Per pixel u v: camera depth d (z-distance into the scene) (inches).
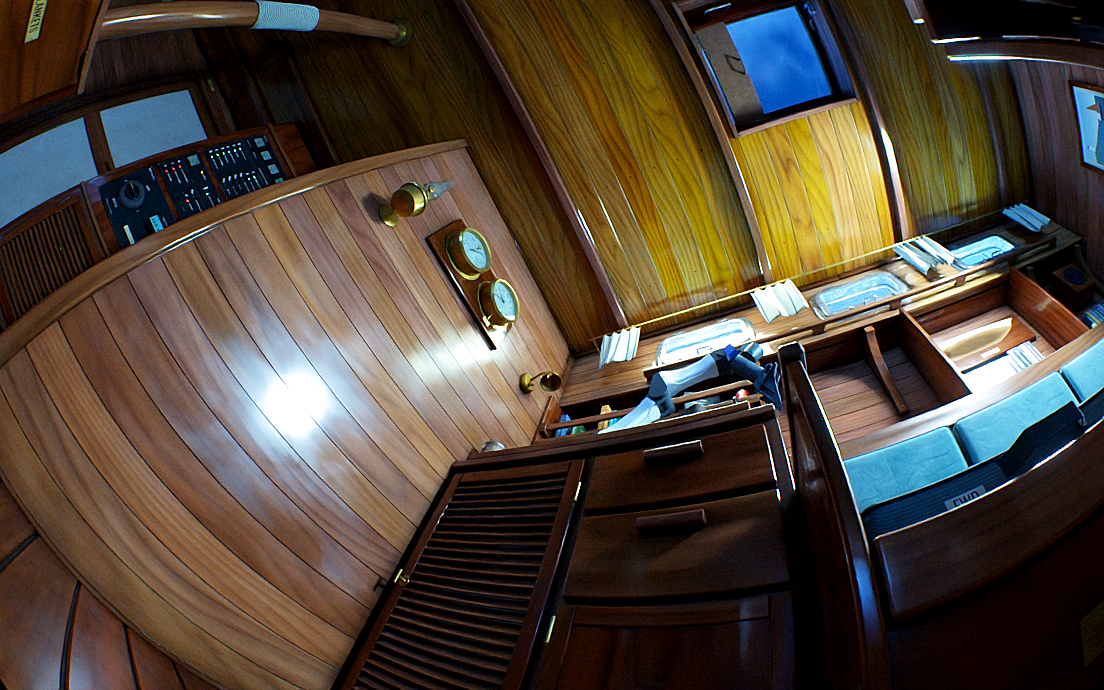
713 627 16.64
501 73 58.94
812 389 14.31
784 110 54.94
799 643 13.45
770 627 14.87
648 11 48.77
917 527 7.17
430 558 34.80
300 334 31.28
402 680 20.29
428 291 49.25
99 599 8.36
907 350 43.82
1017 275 30.90
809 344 51.89
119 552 11.56
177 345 20.54
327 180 37.35
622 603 21.34
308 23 37.64
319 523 27.04
